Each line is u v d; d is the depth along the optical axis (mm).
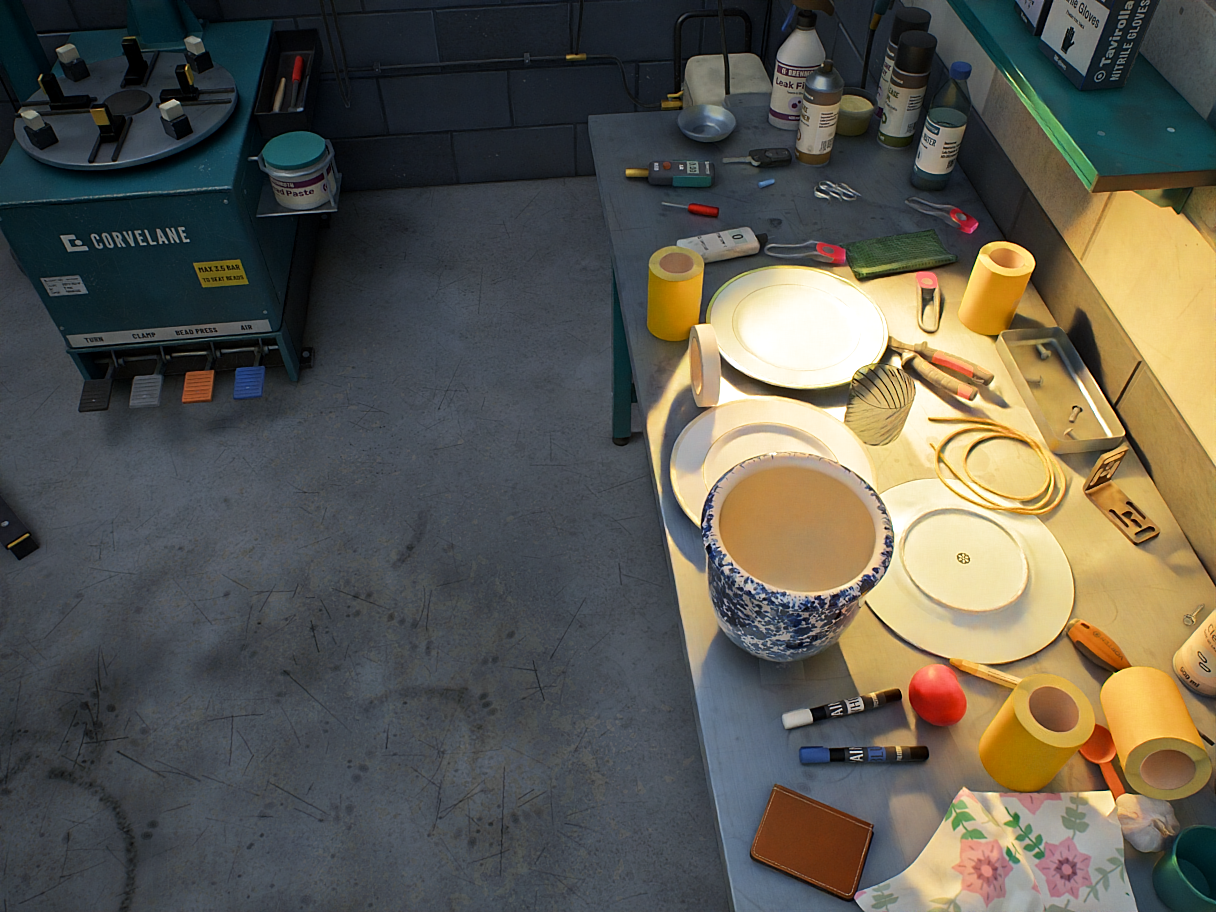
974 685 1082
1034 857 947
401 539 2300
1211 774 1015
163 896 1770
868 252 1569
